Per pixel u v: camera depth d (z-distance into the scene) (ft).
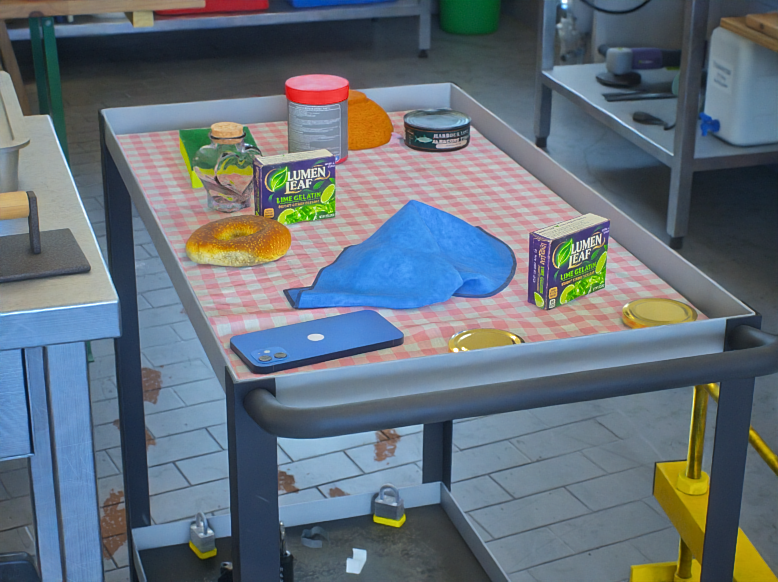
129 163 5.731
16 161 5.347
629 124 13.252
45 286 4.675
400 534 7.377
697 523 6.536
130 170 5.665
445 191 5.800
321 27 19.883
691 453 6.721
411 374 4.207
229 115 6.562
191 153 5.907
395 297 4.748
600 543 8.537
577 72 14.845
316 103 5.932
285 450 9.487
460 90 6.707
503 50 18.843
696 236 12.976
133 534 7.194
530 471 9.272
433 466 7.576
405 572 7.076
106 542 8.502
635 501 8.963
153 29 17.314
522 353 4.291
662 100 13.959
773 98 12.578
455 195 5.757
